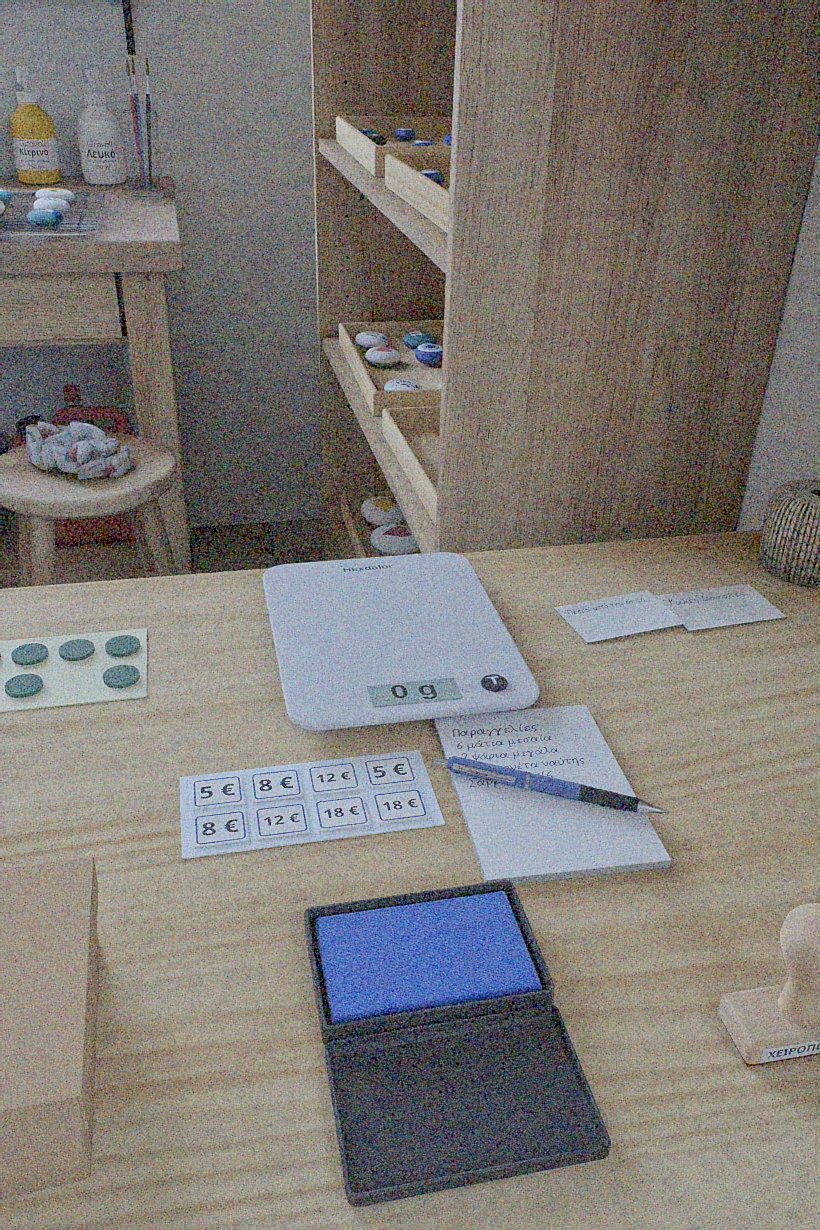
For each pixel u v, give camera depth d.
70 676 0.722
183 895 0.551
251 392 2.585
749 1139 0.441
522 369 0.946
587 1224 0.409
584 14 0.810
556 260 0.902
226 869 0.568
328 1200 0.415
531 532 1.036
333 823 0.597
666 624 0.798
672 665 0.753
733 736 0.681
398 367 1.629
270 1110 0.447
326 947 0.505
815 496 0.843
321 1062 0.467
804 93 0.875
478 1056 0.468
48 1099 0.388
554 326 0.932
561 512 1.031
